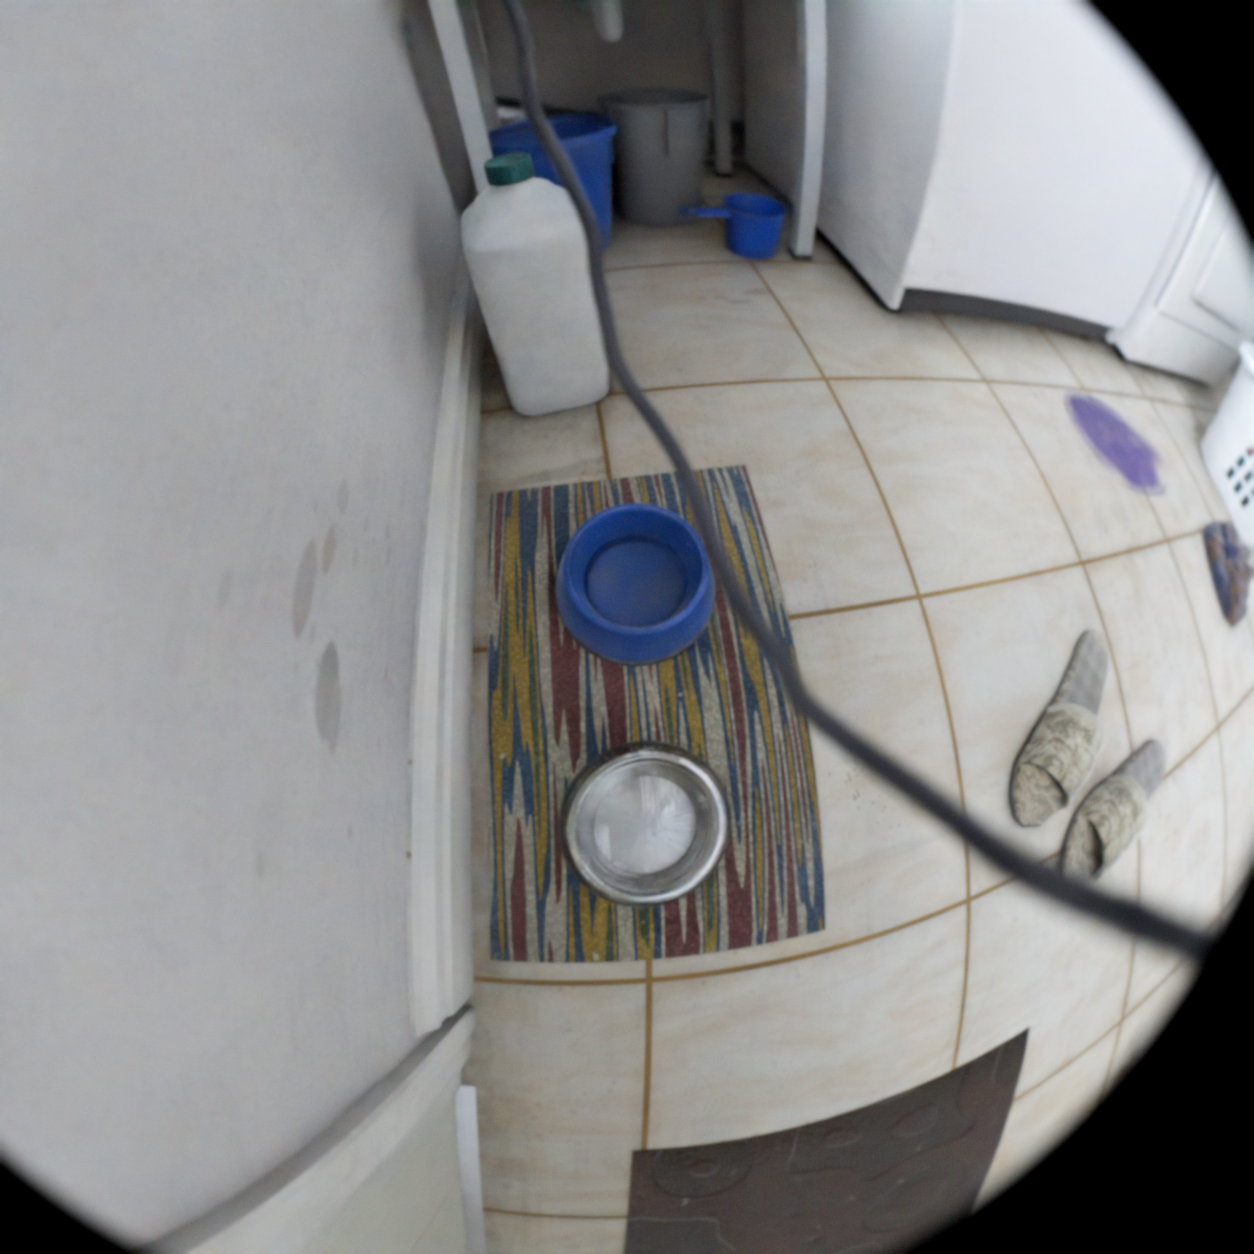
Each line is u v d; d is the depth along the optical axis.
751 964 0.277
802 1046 0.223
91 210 0.092
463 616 0.442
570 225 0.376
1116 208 0.202
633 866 0.329
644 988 0.287
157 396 0.137
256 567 0.191
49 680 0.089
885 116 0.347
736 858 0.320
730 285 0.643
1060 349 0.471
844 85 0.386
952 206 0.351
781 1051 0.226
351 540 0.280
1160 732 0.202
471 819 0.384
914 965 0.229
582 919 0.323
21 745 0.075
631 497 0.494
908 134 0.326
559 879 0.342
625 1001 0.284
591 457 0.534
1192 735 0.168
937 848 0.275
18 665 0.079
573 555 0.423
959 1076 0.137
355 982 0.189
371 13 0.288
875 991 0.229
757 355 0.563
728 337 0.588
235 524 0.180
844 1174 0.116
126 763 0.109
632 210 0.759
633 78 0.757
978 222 0.355
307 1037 0.138
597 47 0.691
